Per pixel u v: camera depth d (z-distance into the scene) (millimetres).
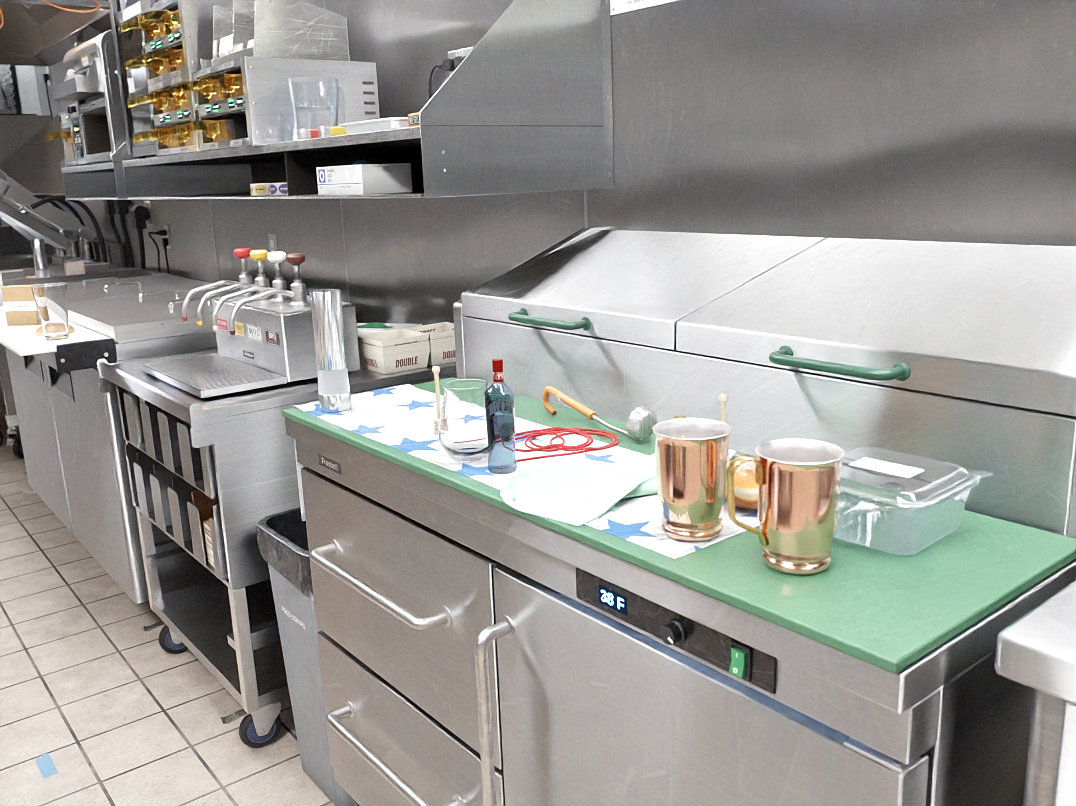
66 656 2697
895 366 1134
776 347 1273
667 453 997
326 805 2014
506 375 1778
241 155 2503
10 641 2799
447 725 1446
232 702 2428
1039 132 1379
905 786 805
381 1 2711
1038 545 977
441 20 2497
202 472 2143
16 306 2845
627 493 1133
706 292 1501
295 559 1849
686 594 949
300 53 2458
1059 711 797
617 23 2002
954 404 1087
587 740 1153
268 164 3498
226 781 2106
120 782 2115
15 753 2238
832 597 878
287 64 2396
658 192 1994
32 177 5611
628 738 1088
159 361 2399
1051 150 1370
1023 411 1026
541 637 1192
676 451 989
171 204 4452
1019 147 1405
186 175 3482
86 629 2859
